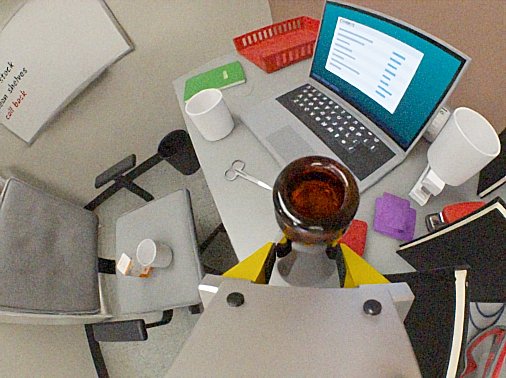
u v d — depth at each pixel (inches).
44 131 30.54
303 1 24.32
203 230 46.38
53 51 19.79
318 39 14.44
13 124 23.10
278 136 15.91
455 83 6.89
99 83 31.60
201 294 3.41
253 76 21.65
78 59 24.52
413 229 10.62
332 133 14.91
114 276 46.43
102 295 41.47
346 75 14.08
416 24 11.98
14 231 12.39
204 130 16.81
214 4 29.42
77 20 18.48
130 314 23.51
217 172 16.54
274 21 36.55
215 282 3.48
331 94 16.65
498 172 7.93
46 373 17.96
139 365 34.27
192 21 30.93
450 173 8.28
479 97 10.23
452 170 8.03
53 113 28.94
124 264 21.38
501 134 8.32
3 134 22.52
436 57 7.12
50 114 28.68
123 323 14.84
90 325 39.43
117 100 37.30
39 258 14.71
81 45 22.78
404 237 10.75
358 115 15.05
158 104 44.11
